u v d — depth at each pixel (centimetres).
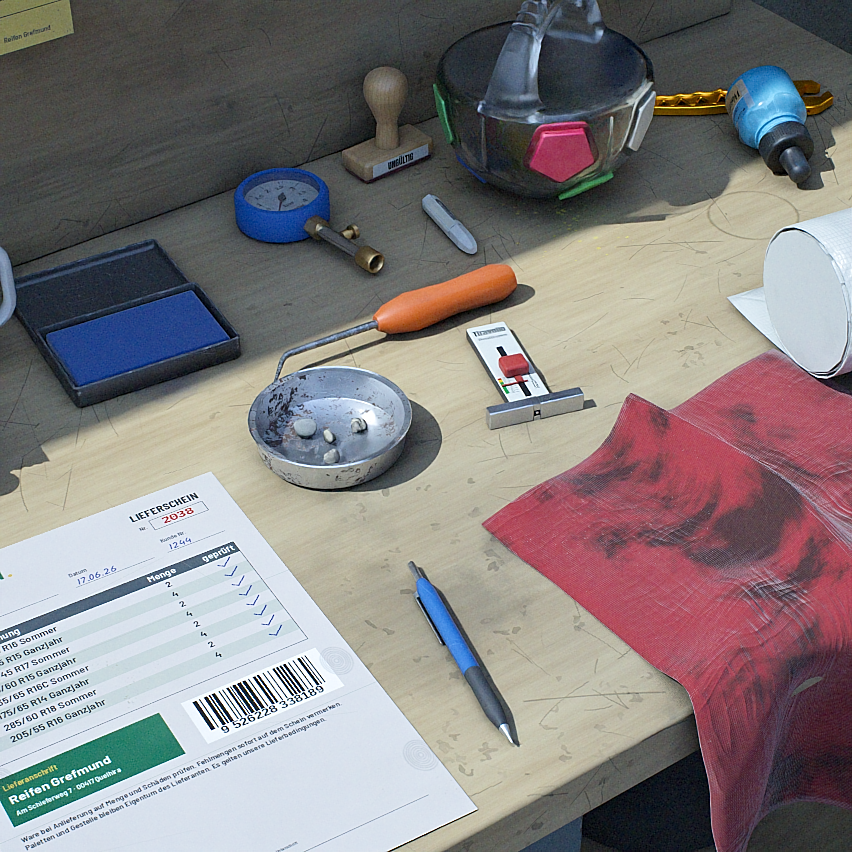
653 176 138.8
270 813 93.5
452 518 110.3
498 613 104.2
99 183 131.5
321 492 112.2
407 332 124.4
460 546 108.4
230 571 107.0
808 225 115.8
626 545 107.9
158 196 134.9
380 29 138.6
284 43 134.4
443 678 100.5
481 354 121.2
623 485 111.8
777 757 108.2
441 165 140.5
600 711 98.5
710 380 119.9
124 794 94.6
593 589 105.3
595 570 106.4
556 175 130.0
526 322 125.1
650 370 120.8
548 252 131.4
